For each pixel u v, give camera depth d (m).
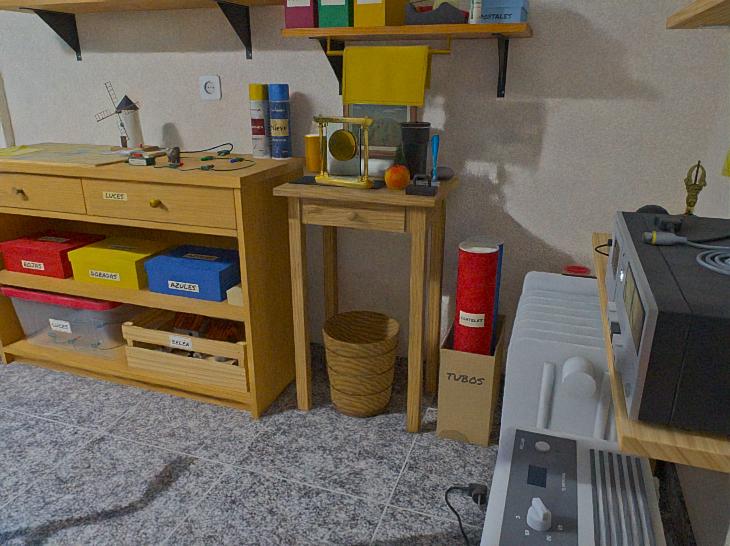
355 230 1.908
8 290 1.975
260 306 1.701
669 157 1.526
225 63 1.869
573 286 1.178
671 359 0.499
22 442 1.654
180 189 1.583
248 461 1.574
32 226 2.134
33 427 1.724
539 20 1.524
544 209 1.679
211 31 1.849
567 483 0.730
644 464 0.774
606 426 0.960
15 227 2.067
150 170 1.596
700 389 0.500
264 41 1.800
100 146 2.061
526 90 1.590
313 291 2.042
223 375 1.782
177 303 1.741
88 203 1.715
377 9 1.412
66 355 2.011
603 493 0.711
